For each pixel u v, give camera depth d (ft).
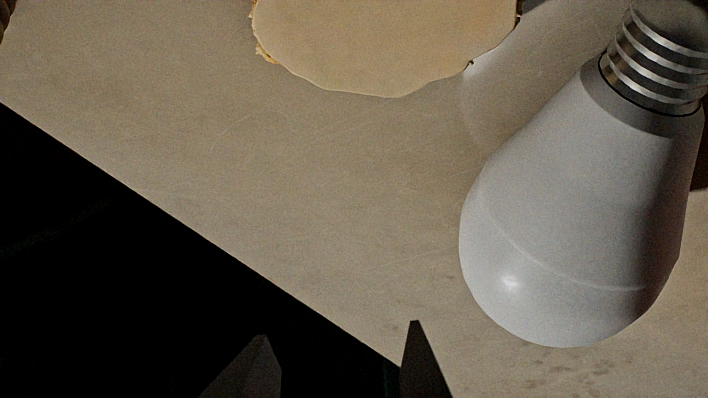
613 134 0.830
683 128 0.832
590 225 0.856
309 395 5.426
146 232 6.317
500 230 0.896
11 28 0.934
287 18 0.852
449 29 0.855
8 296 6.641
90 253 6.534
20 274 6.772
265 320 6.001
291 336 5.771
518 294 0.901
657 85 0.813
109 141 1.047
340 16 0.848
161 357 6.502
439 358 1.342
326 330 5.603
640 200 0.849
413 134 1.011
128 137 1.041
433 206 1.097
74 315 6.988
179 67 0.959
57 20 0.923
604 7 0.873
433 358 0.527
